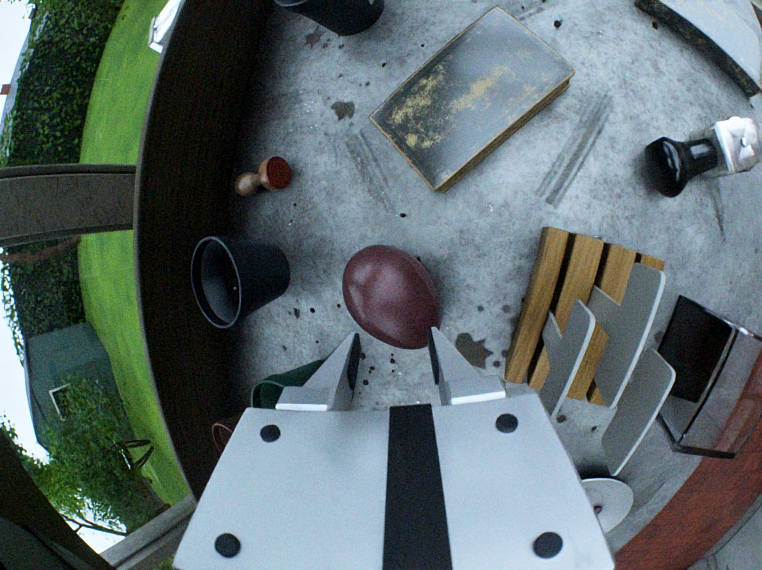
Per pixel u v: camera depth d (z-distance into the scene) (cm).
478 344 21.0
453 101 16.8
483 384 9.1
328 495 5.3
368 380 25.4
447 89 16.8
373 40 20.2
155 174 20.1
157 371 23.9
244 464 6.0
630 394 10.0
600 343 14.5
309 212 25.1
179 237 24.4
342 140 22.8
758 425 50.2
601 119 15.0
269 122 25.6
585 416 18.2
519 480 5.1
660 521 77.7
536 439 6.1
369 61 20.7
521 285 19.2
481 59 15.6
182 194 23.4
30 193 12.1
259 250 23.7
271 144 25.8
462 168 17.6
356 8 17.0
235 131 26.9
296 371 23.2
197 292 23.4
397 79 20.1
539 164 17.4
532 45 14.0
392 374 24.3
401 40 19.4
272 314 28.9
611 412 17.3
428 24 18.3
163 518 33.6
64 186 15.8
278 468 6.0
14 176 10.2
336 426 7.4
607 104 14.6
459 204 20.0
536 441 6.0
